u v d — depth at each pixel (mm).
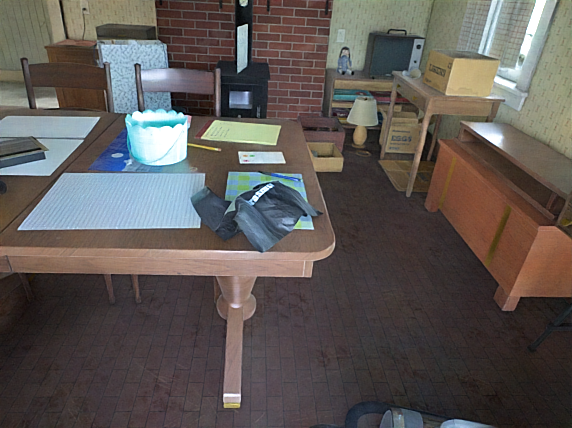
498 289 1930
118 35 3377
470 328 1788
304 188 1167
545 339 1756
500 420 1408
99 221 946
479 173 2094
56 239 879
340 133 3452
